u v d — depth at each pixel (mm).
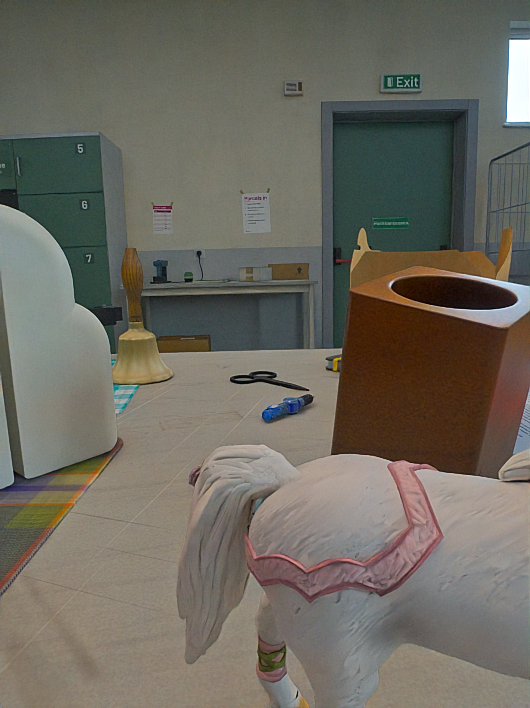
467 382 169
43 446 293
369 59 3343
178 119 3416
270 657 125
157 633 164
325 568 87
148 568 201
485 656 81
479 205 3515
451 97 3385
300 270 3368
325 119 3399
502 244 370
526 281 3611
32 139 2967
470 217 3515
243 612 173
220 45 3329
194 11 3290
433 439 185
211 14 3293
